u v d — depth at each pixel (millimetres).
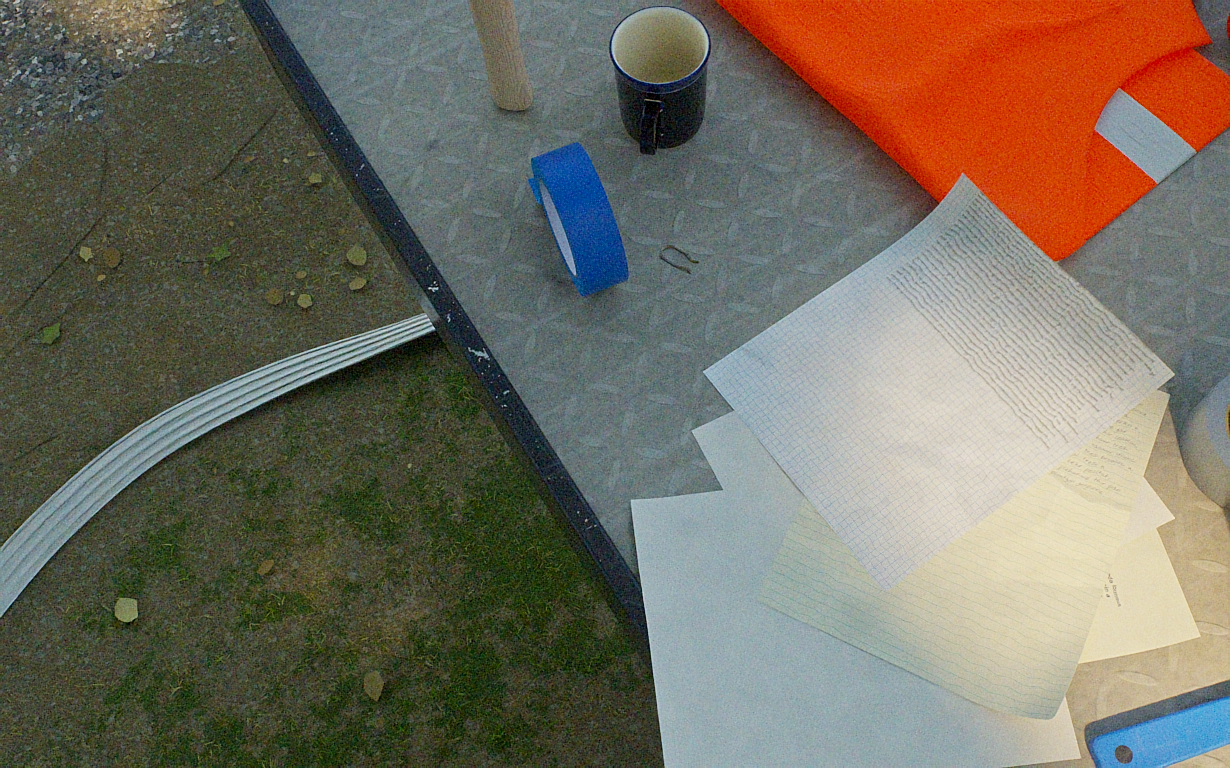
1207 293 896
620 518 843
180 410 1950
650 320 907
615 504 847
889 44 994
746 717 774
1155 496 828
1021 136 950
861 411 866
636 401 880
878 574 815
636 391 883
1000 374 873
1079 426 853
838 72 955
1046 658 785
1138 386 855
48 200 2168
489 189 964
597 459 862
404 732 1739
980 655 790
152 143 2211
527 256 936
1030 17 998
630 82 897
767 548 827
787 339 895
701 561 826
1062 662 780
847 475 846
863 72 970
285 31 1042
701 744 759
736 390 879
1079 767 760
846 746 771
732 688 783
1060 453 846
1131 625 794
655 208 949
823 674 790
